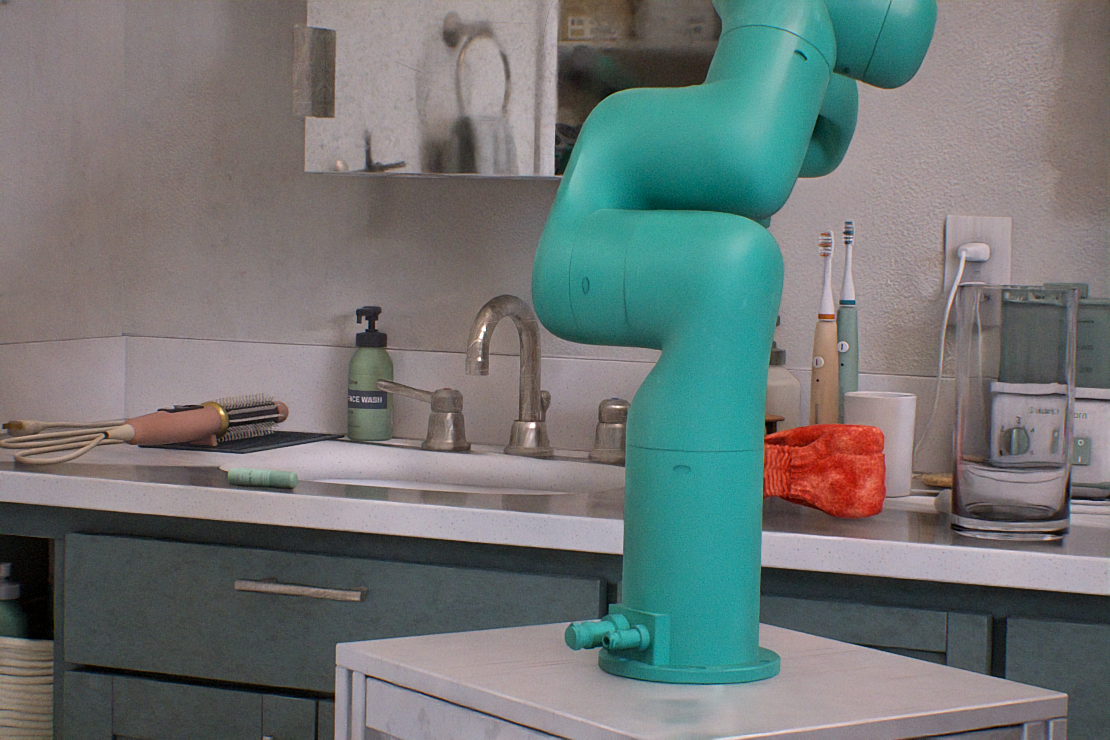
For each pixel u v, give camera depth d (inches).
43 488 97.99
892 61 75.54
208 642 96.33
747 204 70.52
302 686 94.72
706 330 67.76
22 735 103.54
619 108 71.93
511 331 113.82
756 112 70.45
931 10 75.72
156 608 97.22
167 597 96.98
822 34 72.36
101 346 119.56
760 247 68.21
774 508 92.40
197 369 119.81
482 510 90.22
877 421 96.06
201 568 96.27
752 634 69.55
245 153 119.03
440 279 115.15
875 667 71.18
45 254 116.66
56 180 117.12
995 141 104.20
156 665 97.37
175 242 120.90
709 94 71.12
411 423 115.24
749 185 70.10
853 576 86.37
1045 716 67.48
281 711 95.16
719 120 70.37
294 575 94.59
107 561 98.04
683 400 68.16
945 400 104.84
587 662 70.99
